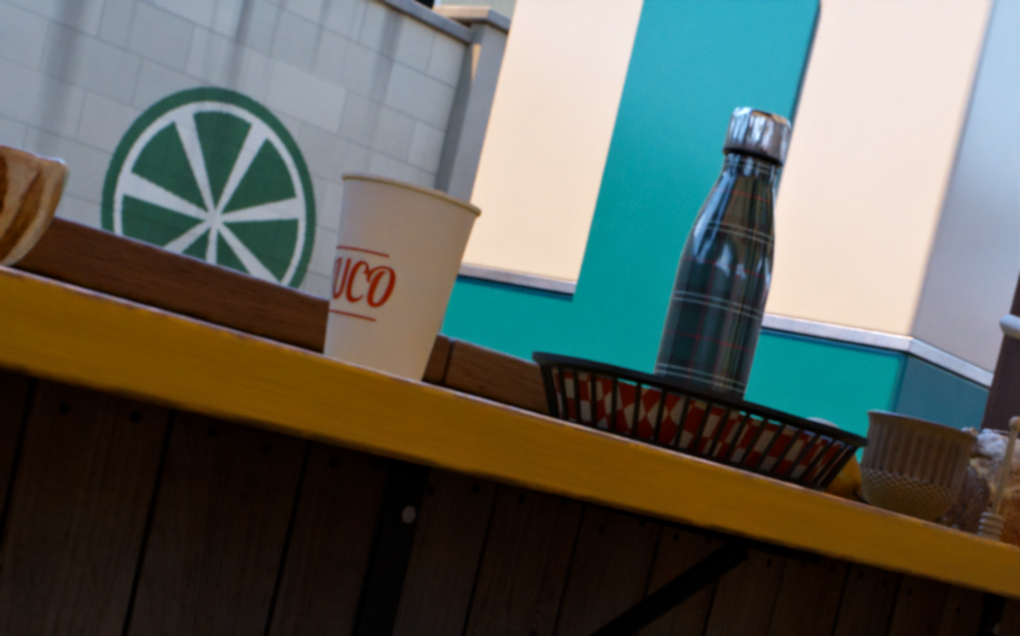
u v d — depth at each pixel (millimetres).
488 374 1298
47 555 1084
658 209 5772
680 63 5767
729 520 934
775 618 1673
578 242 5983
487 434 788
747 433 1109
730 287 1294
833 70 5449
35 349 617
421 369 980
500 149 6221
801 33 5503
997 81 5267
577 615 1460
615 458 855
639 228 5811
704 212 1308
